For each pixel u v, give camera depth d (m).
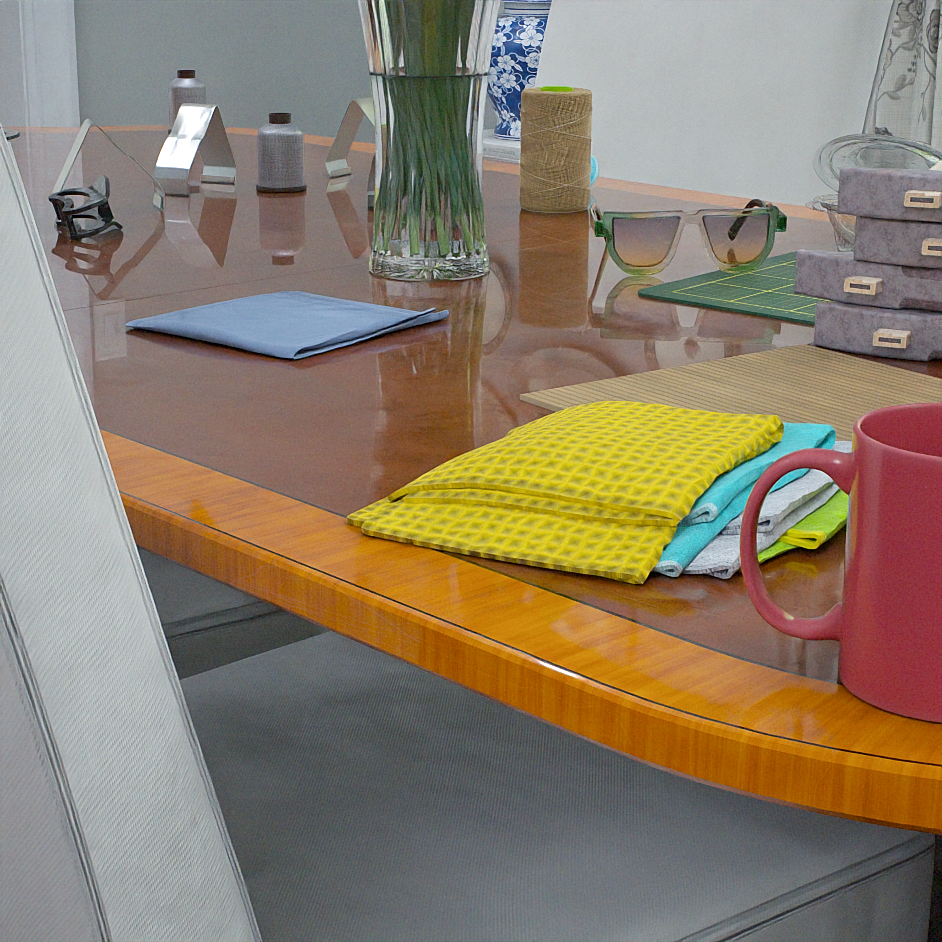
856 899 1.180
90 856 0.829
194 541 0.889
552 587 0.812
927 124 2.937
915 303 1.211
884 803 0.652
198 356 1.214
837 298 1.239
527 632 0.762
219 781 1.242
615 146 2.242
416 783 1.242
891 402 1.100
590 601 0.796
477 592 0.805
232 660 1.600
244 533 0.878
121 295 1.397
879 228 1.207
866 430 0.708
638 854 1.154
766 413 1.075
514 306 1.367
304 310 1.329
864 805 0.655
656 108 2.202
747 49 2.117
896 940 1.215
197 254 1.558
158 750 0.835
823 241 1.632
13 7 3.427
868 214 1.199
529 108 1.754
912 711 0.681
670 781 1.247
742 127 2.114
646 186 1.937
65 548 0.781
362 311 1.327
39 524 0.771
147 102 3.638
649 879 1.127
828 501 0.896
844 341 1.233
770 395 1.114
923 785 0.646
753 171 2.101
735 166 2.118
